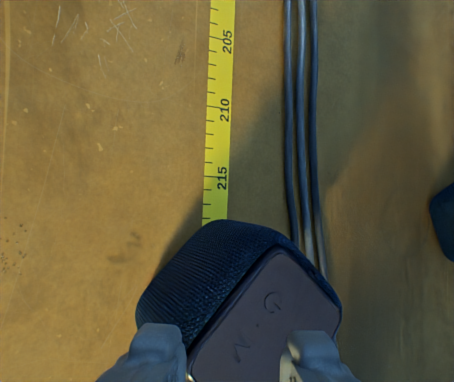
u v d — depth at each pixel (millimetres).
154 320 167
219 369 144
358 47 302
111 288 211
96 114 209
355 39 301
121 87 216
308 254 269
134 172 218
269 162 261
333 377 105
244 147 252
